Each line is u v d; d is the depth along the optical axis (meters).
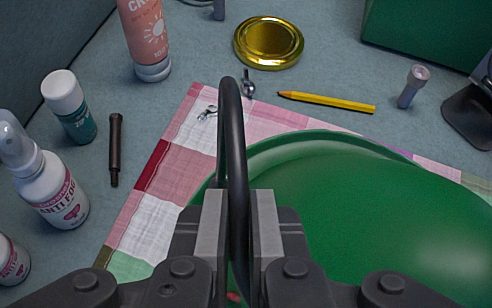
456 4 0.315
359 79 0.364
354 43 0.389
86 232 0.279
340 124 0.336
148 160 0.311
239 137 0.113
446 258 0.146
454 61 0.363
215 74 0.360
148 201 0.293
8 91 0.285
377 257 0.160
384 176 0.197
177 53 0.372
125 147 0.317
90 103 0.339
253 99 0.345
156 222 0.285
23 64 0.293
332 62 0.374
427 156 0.323
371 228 0.170
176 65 0.364
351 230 0.176
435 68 0.378
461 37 0.339
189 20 0.397
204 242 0.087
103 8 0.378
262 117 0.336
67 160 0.309
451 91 0.363
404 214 0.167
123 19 0.281
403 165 0.213
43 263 0.264
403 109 0.348
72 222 0.269
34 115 0.331
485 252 0.142
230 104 0.118
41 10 0.291
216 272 0.083
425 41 0.358
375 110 0.346
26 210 0.285
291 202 0.215
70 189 0.248
